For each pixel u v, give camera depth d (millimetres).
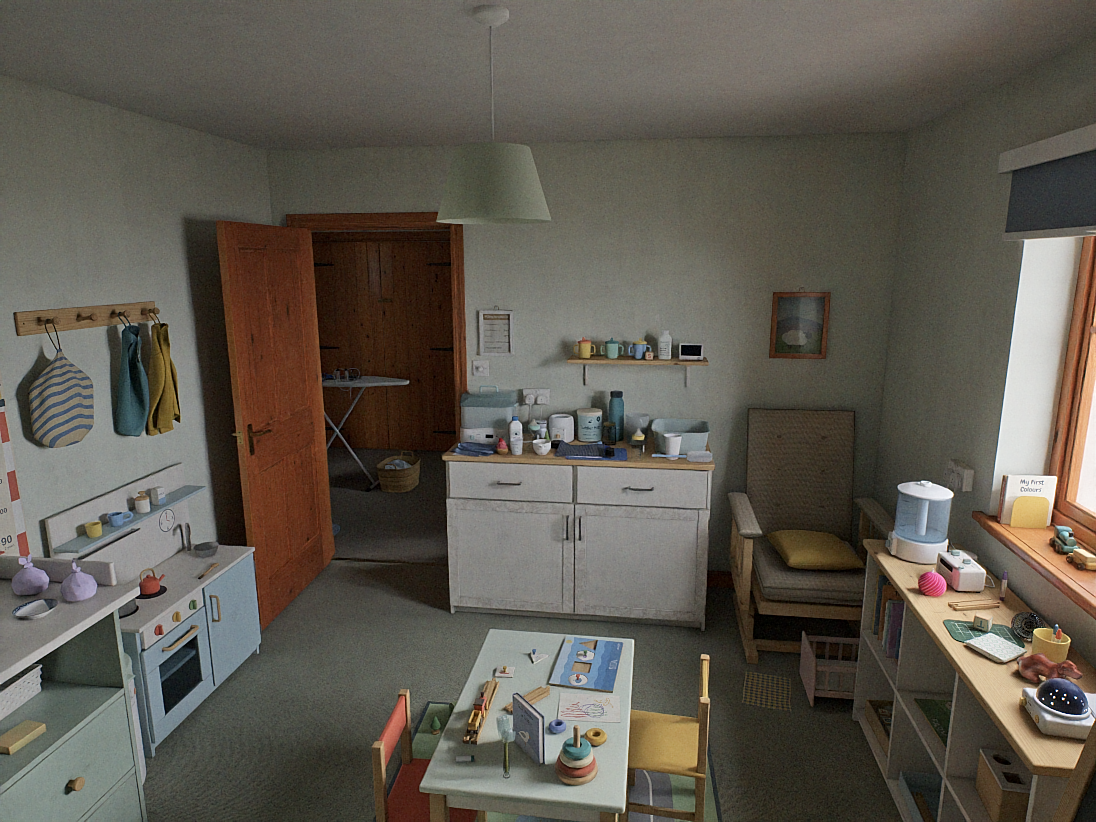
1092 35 1962
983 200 2607
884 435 3637
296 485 3899
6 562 2058
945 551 2487
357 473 6208
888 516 3281
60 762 1853
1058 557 2143
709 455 3387
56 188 2539
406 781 2121
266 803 2421
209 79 2390
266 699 2998
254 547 3251
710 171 3581
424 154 3773
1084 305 2276
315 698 3003
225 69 2268
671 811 2207
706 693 2152
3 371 2351
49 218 2513
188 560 3106
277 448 3653
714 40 1992
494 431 3698
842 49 2082
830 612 3166
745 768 2578
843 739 2732
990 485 2495
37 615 1825
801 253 3597
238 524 3725
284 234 3683
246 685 3098
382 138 3539
